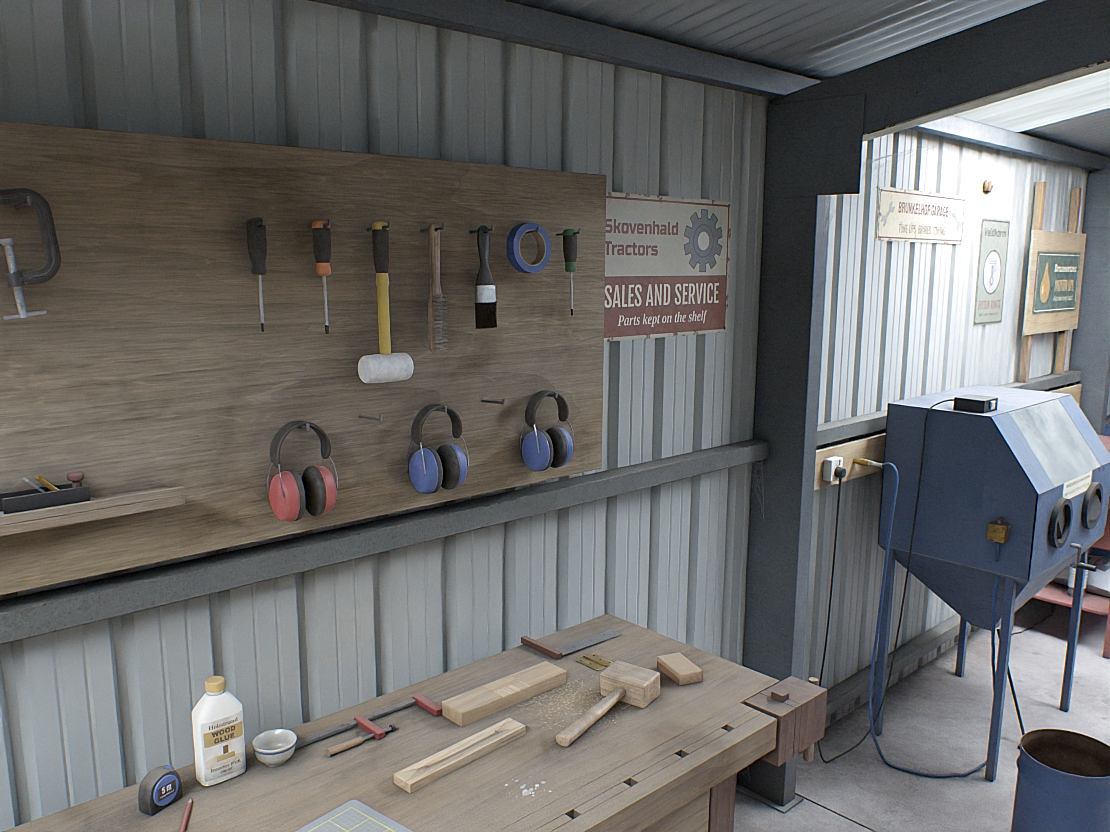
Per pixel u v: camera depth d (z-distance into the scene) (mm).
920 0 2409
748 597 3141
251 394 1737
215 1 1690
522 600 2433
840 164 2711
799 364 2895
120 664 1756
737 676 2167
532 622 2469
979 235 4069
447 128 2089
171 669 1801
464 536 2269
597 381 2375
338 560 1950
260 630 1922
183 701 1826
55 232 1426
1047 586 4679
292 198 1741
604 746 1851
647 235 2576
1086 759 2921
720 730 1918
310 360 1811
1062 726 3691
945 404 3405
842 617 3662
